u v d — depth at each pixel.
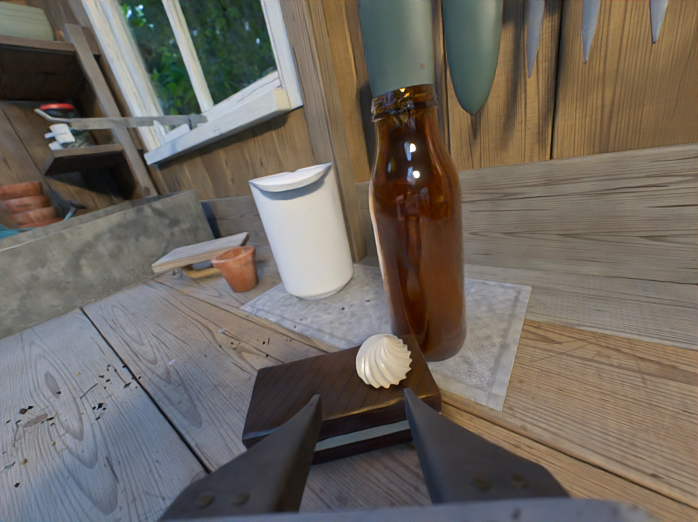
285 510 0.077
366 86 0.388
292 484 0.085
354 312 0.317
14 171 1.078
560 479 0.141
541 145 0.297
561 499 0.059
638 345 0.206
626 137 0.257
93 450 0.213
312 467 0.170
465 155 0.347
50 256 0.491
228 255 0.462
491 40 0.210
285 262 0.336
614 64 0.244
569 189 0.281
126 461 0.199
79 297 0.525
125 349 0.347
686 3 0.210
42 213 1.027
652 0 0.172
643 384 0.178
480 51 0.215
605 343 0.214
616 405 0.169
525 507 0.057
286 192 0.296
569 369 0.199
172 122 0.647
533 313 0.262
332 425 0.156
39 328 0.467
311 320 0.319
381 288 0.358
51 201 1.161
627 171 0.251
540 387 0.190
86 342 0.385
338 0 0.363
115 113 0.889
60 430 0.240
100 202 1.283
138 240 0.590
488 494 0.069
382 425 0.162
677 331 0.211
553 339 0.227
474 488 0.071
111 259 0.557
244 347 0.301
